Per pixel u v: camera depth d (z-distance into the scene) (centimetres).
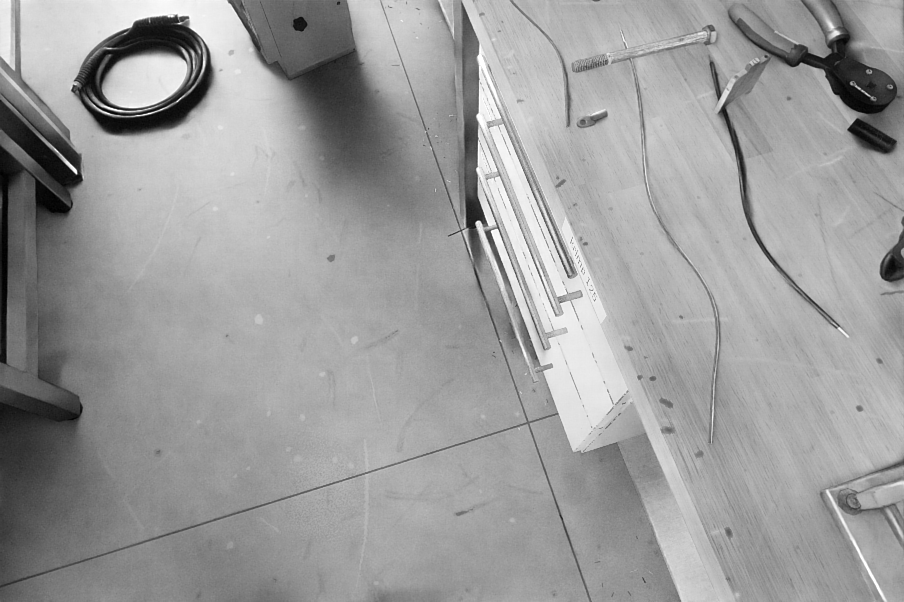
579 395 95.9
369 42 185.5
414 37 185.9
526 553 126.2
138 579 125.7
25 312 130.1
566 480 132.0
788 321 50.4
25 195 142.6
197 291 152.3
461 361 143.4
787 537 43.7
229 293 151.9
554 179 56.6
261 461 134.9
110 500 132.2
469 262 154.1
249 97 177.6
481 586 123.8
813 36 63.2
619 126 58.9
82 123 174.9
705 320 50.6
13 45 155.6
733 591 42.4
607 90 60.8
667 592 122.7
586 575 124.3
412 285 151.8
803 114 59.1
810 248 53.1
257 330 147.7
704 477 45.5
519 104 60.4
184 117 175.0
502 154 101.0
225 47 185.8
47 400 128.1
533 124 59.3
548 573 124.6
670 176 56.5
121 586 125.2
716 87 60.3
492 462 133.8
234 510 130.8
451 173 165.3
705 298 51.4
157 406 140.5
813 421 47.0
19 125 144.8
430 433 136.7
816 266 52.4
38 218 162.0
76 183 166.4
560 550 126.3
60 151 158.1
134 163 168.7
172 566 126.5
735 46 62.8
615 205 55.3
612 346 53.0
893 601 40.8
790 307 50.9
